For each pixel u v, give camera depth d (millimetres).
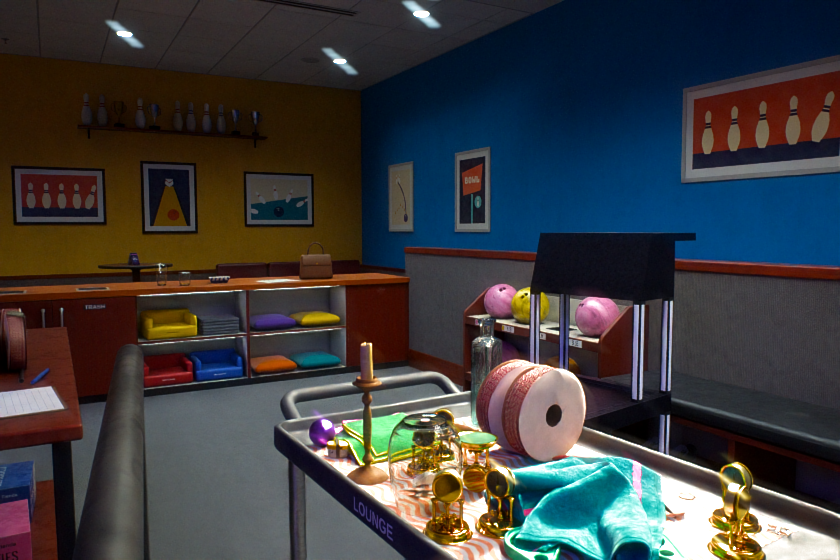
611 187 5179
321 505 2620
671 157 4667
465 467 945
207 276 8335
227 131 8344
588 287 2332
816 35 3746
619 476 779
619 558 660
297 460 997
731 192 4265
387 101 8498
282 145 8705
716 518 759
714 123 4345
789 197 3927
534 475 788
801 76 3825
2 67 7115
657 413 2270
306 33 6488
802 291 2489
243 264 8423
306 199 8907
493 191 6555
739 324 2727
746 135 4148
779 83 3944
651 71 4790
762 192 4077
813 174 3796
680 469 911
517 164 6204
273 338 5071
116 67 7670
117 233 7789
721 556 684
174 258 8125
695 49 4456
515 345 4040
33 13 5806
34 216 7350
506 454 1008
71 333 4072
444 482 736
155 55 7266
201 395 4364
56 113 7398
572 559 685
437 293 4864
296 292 5138
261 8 5741
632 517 716
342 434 1062
